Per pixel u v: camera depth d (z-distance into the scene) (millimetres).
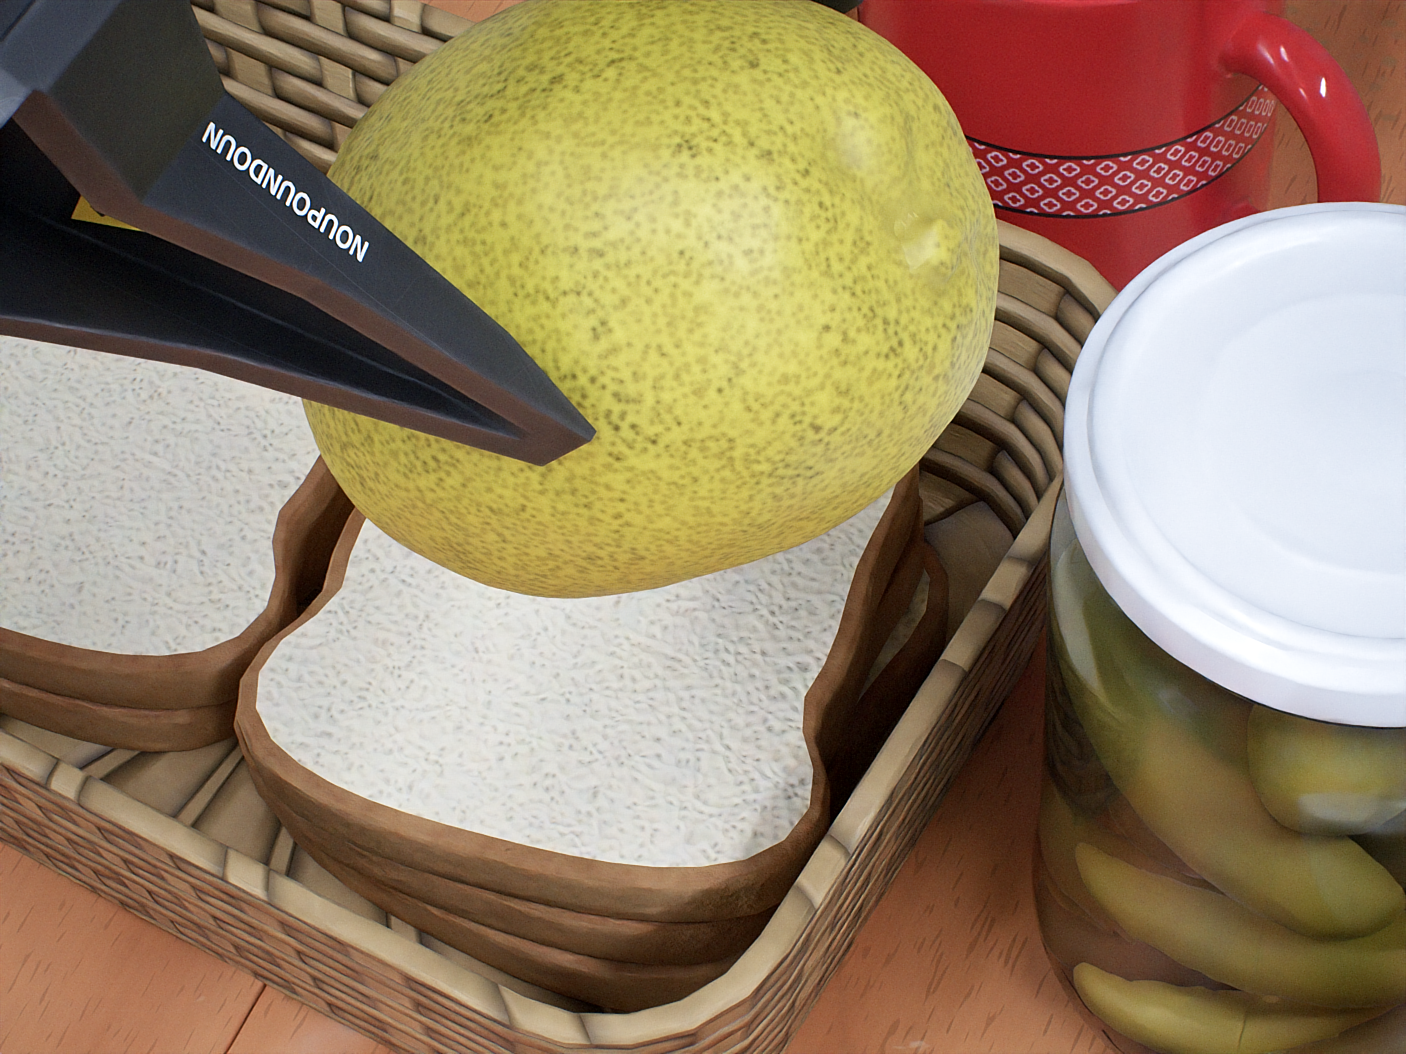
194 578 553
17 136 325
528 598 530
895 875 536
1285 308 436
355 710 519
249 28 603
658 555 360
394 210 352
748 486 350
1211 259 440
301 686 523
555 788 507
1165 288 438
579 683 519
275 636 529
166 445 571
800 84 344
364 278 320
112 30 290
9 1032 537
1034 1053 522
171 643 545
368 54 590
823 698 515
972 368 363
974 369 364
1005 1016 526
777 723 512
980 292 361
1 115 280
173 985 540
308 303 335
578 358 341
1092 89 549
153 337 334
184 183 306
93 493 566
